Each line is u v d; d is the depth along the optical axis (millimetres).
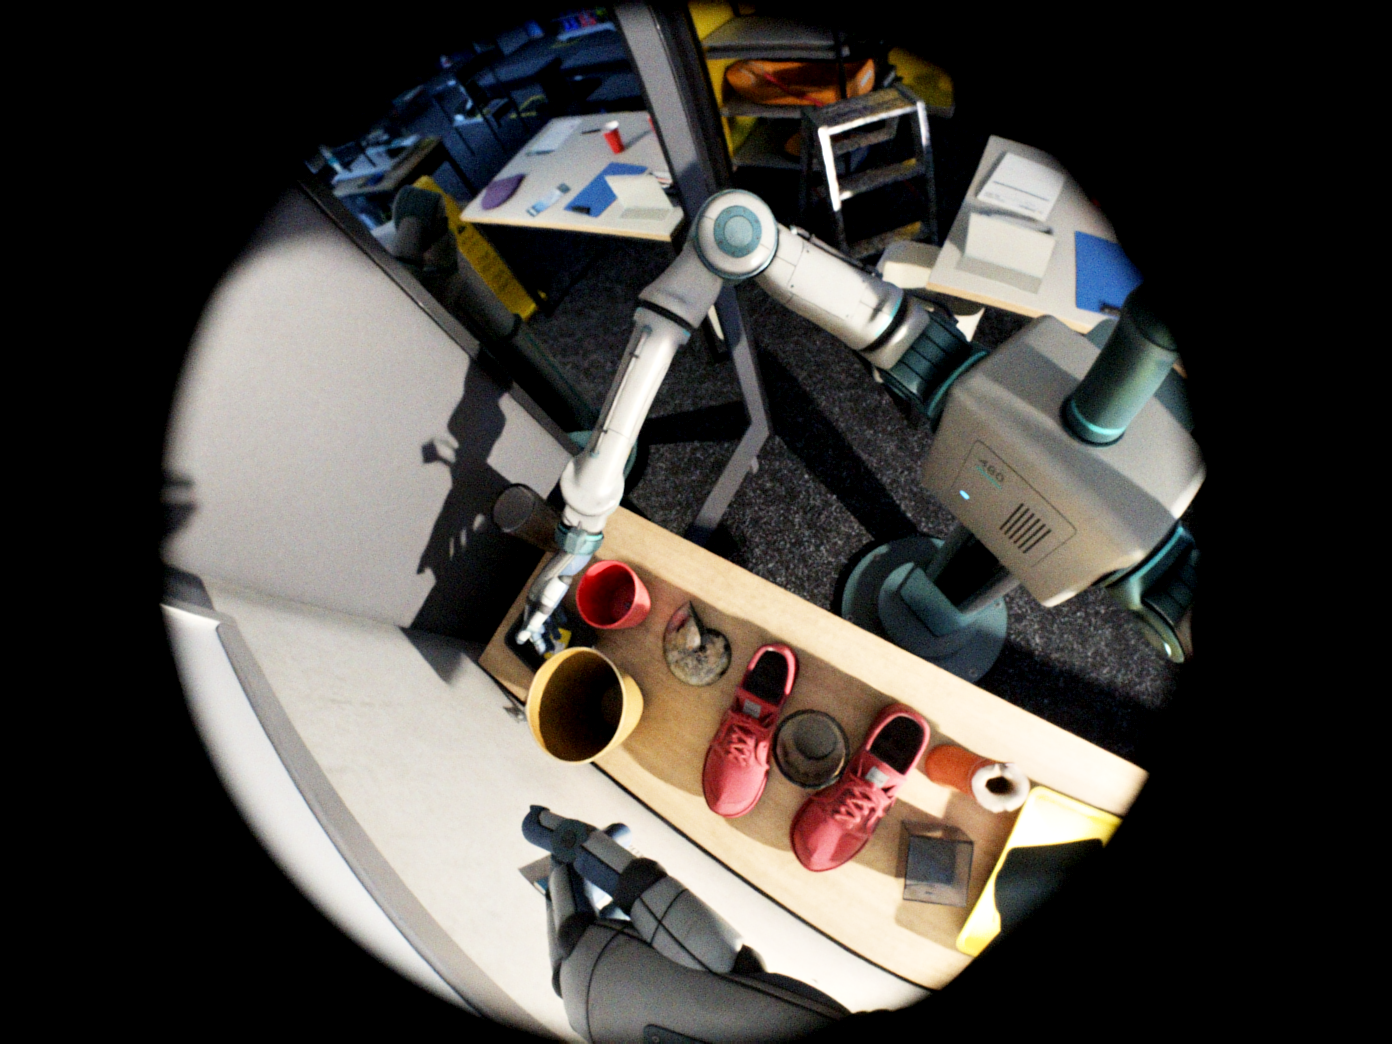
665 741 698
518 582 996
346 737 433
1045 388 437
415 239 534
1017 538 529
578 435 942
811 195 2027
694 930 137
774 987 120
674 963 130
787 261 493
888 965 504
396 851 334
